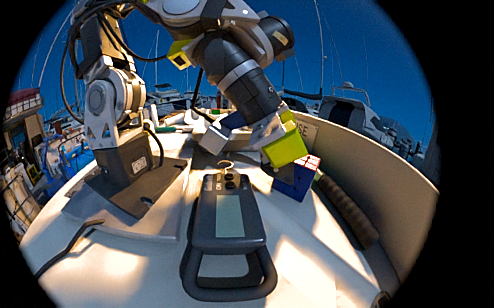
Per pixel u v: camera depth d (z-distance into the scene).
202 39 0.091
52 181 0.737
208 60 0.099
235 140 0.283
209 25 0.080
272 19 0.079
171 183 0.167
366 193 0.099
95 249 0.071
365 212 0.094
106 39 0.067
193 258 0.077
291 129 0.072
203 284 0.070
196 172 0.224
